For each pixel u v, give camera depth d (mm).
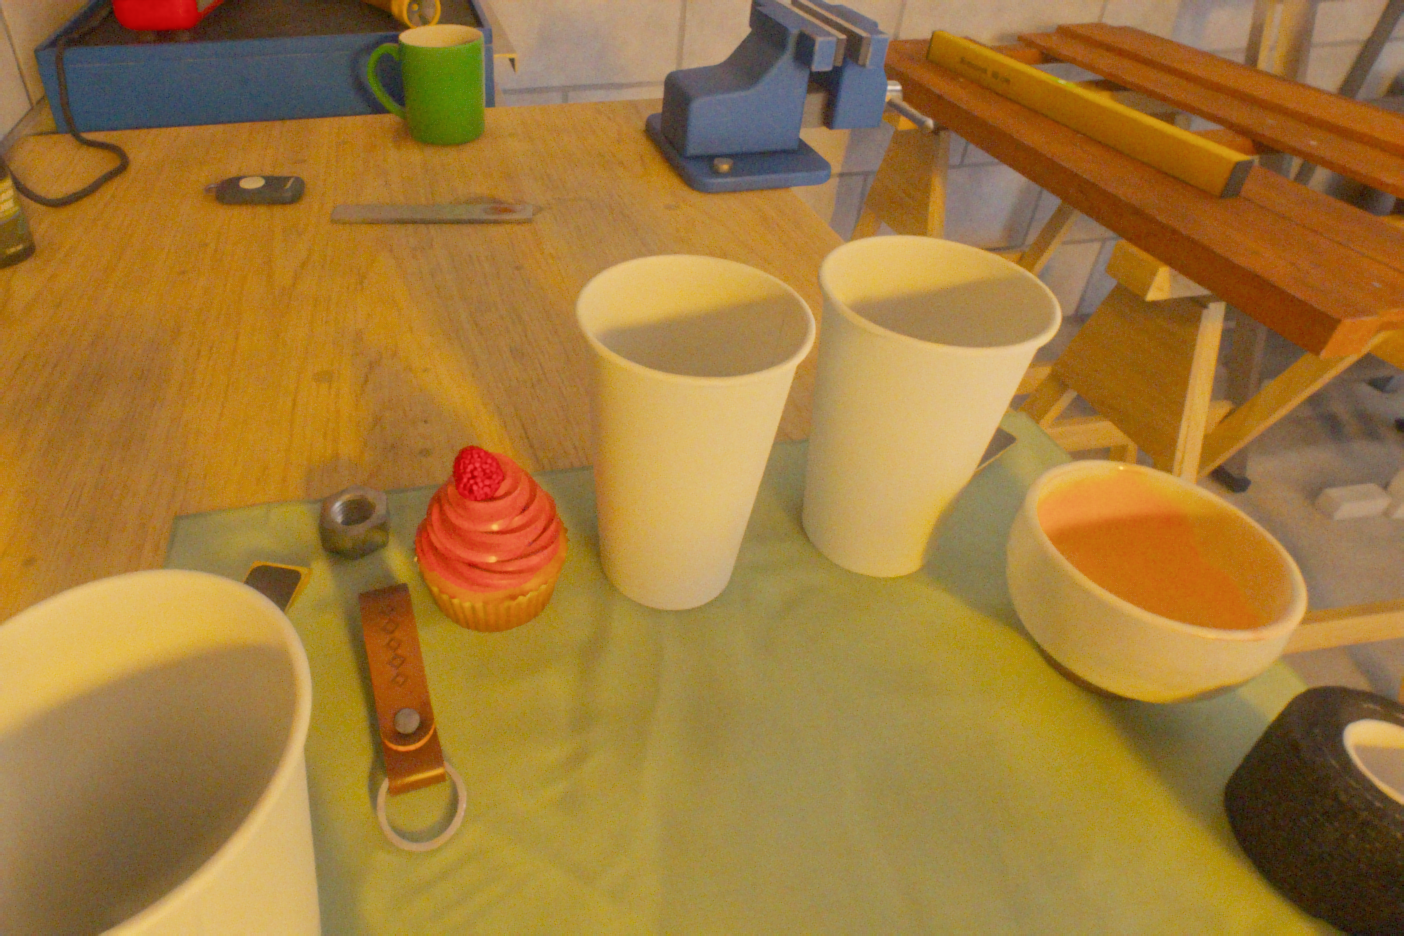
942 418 331
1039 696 344
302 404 501
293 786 195
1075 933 276
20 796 221
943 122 1385
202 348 549
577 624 373
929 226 1539
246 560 402
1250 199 1057
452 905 281
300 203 727
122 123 914
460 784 310
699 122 752
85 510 431
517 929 276
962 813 306
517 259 646
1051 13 1774
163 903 159
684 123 761
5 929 214
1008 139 1242
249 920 190
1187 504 351
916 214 1569
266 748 247
